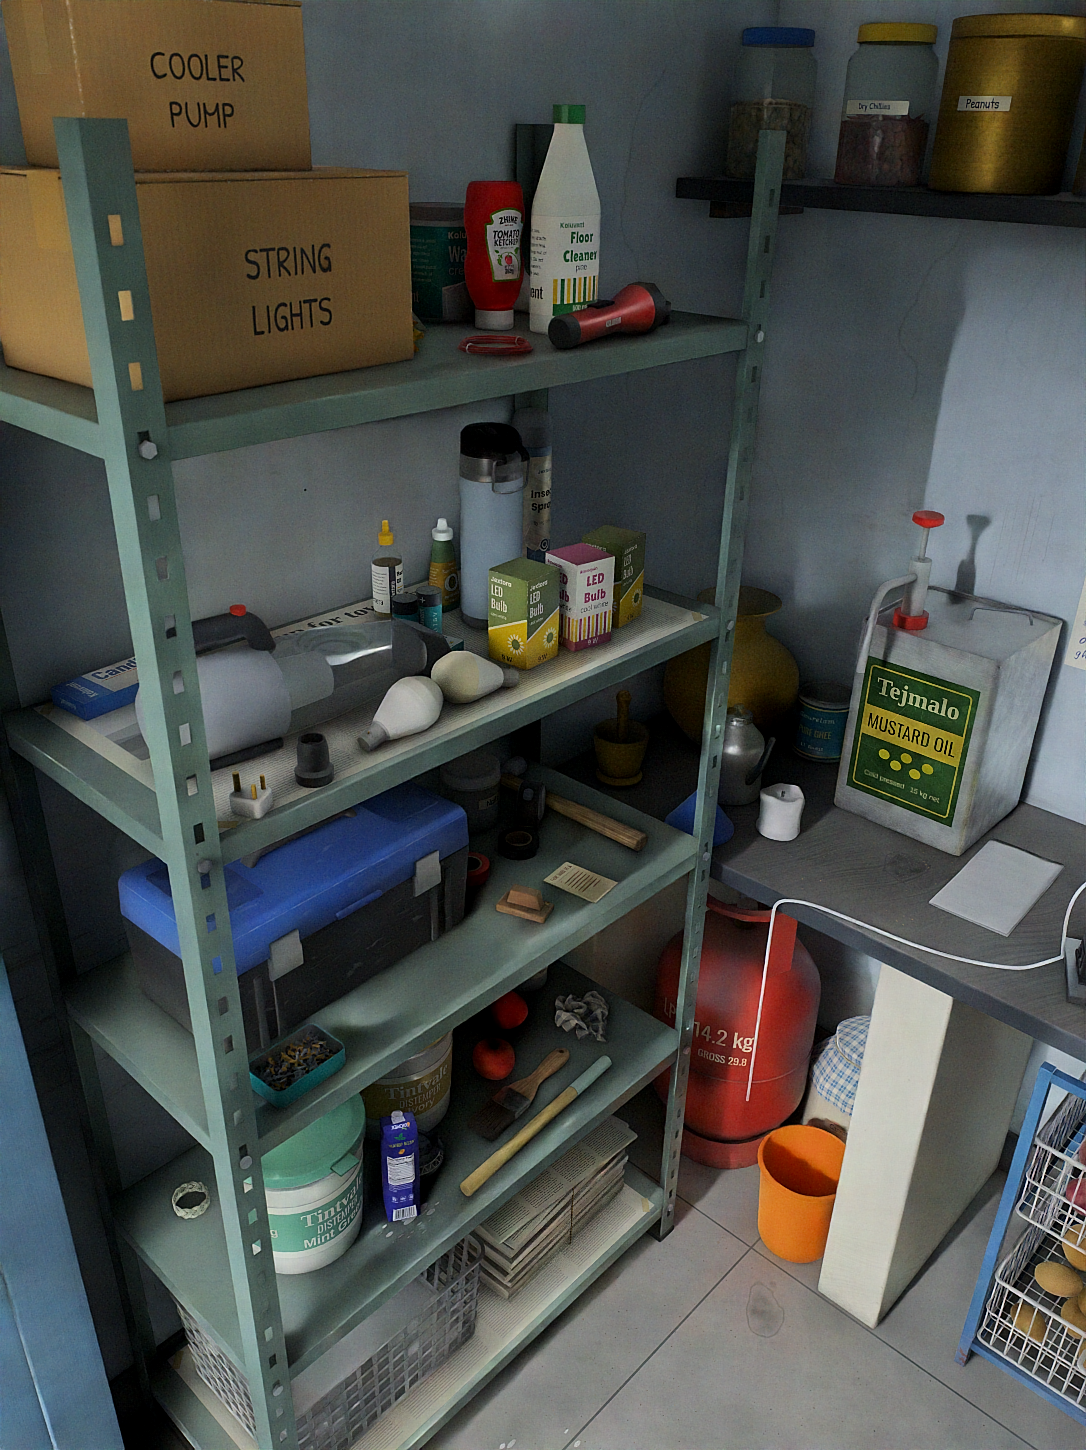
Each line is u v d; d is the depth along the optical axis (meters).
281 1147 1.498
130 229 0.826
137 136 0.943
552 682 1.396
